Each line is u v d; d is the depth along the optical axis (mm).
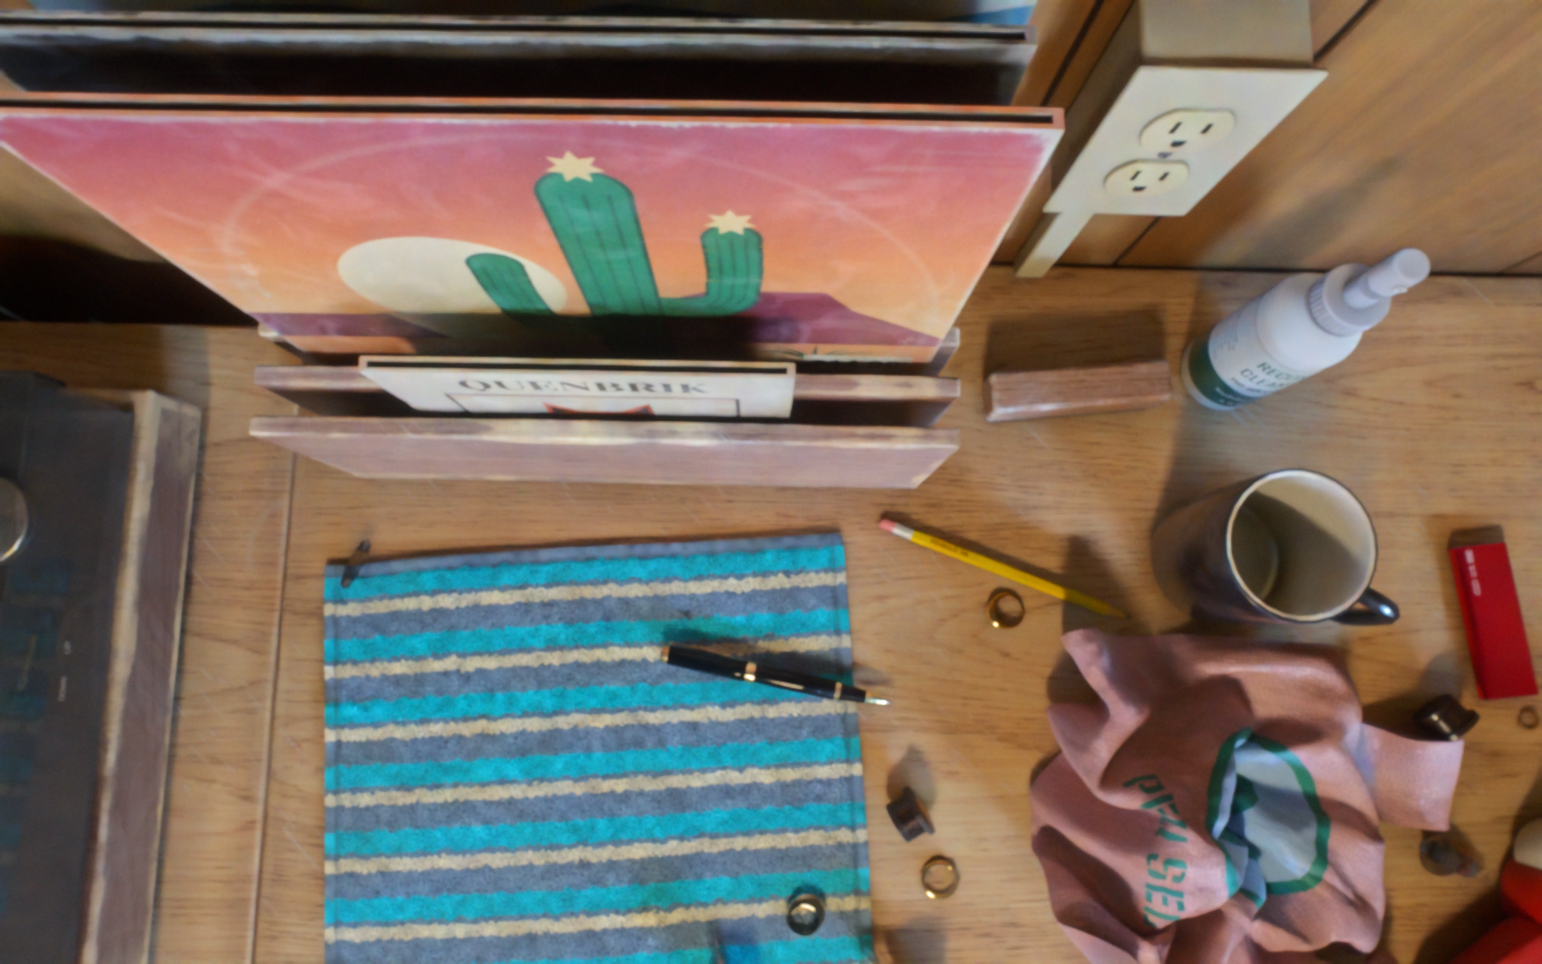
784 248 329
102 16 257
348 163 276
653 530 565
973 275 348
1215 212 512
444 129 257
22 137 265
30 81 280
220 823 544
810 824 538
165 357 581
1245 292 583
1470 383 575
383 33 256
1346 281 441
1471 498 565
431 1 277
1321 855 491
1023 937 533
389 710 548
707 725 546
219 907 537
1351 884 488
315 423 442
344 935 531
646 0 276
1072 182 410
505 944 530
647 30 259
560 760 543
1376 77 385
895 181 281
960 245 323
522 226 316
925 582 560
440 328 417
